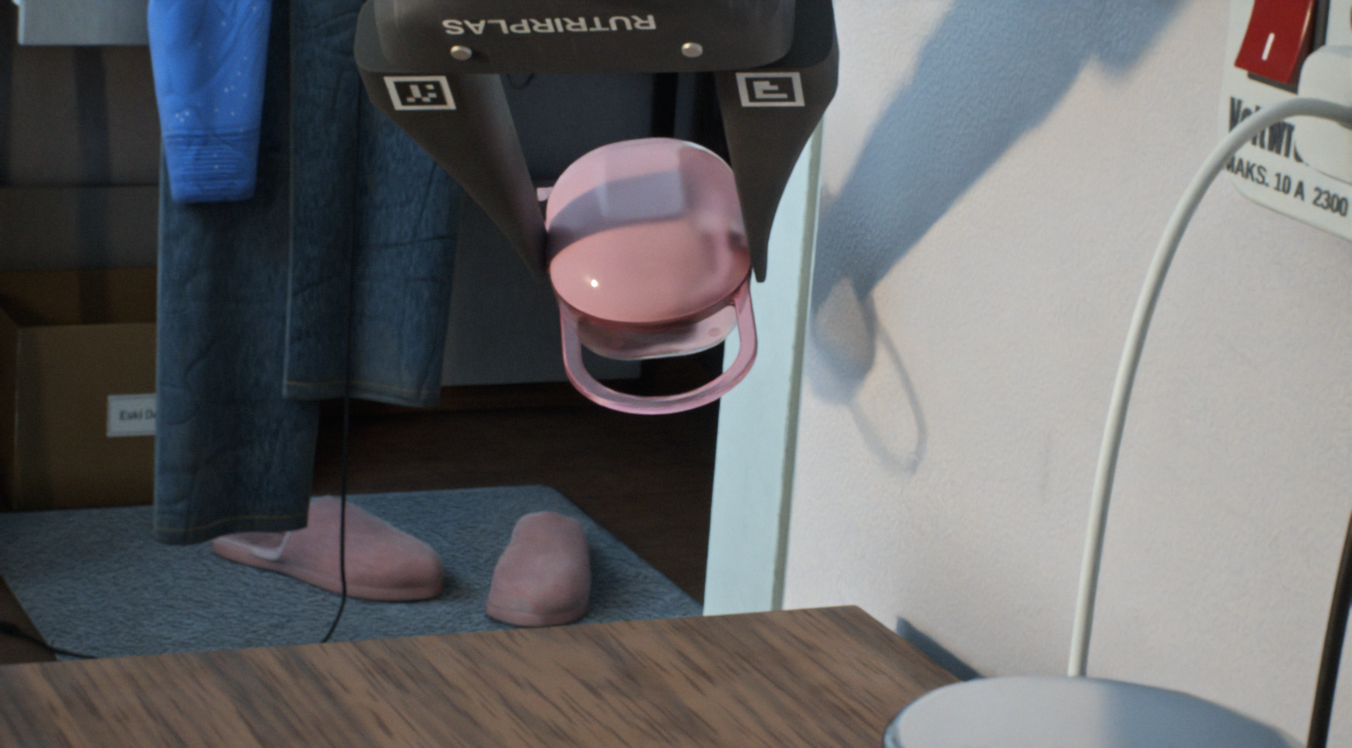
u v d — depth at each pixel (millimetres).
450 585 3355
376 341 3061
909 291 1044
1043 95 963
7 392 3512
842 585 1094
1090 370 945
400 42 924
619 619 3293
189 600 3250
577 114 3980
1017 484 986
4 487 3543
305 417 3057
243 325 3018
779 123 960
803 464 1118
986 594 1005
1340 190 770
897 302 1052
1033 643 980
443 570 3308
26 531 3419
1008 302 987
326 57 2971
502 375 3993
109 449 3532
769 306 2000
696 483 3793
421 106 963
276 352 3033
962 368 1014
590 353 4033
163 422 2994
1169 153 902
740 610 2055
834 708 956
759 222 1018
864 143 1068
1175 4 897
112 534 3431
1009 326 987
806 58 933
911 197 1040
